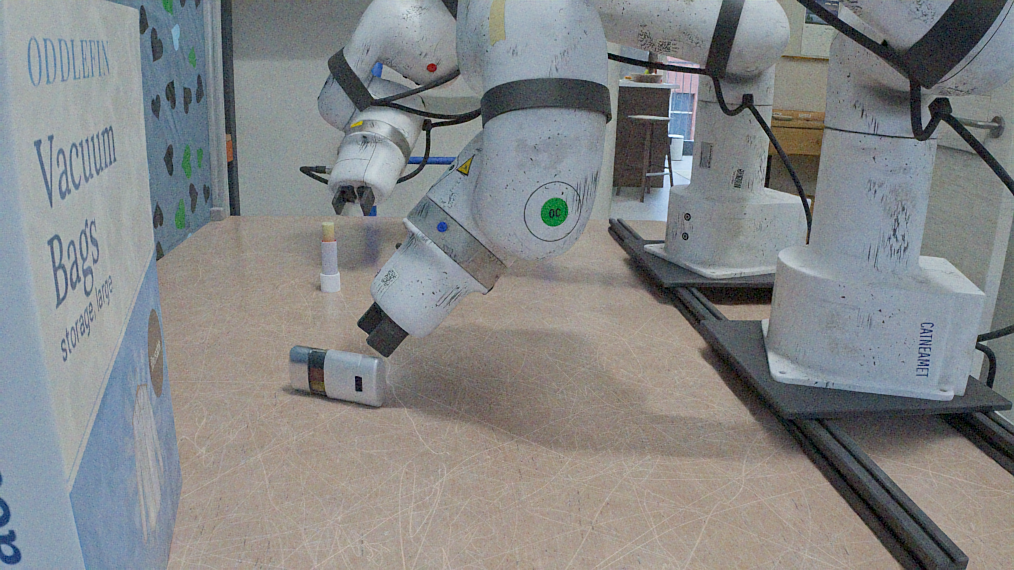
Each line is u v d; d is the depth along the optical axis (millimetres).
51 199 211
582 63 440
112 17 293
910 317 494
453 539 390
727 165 784
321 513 407
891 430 515
